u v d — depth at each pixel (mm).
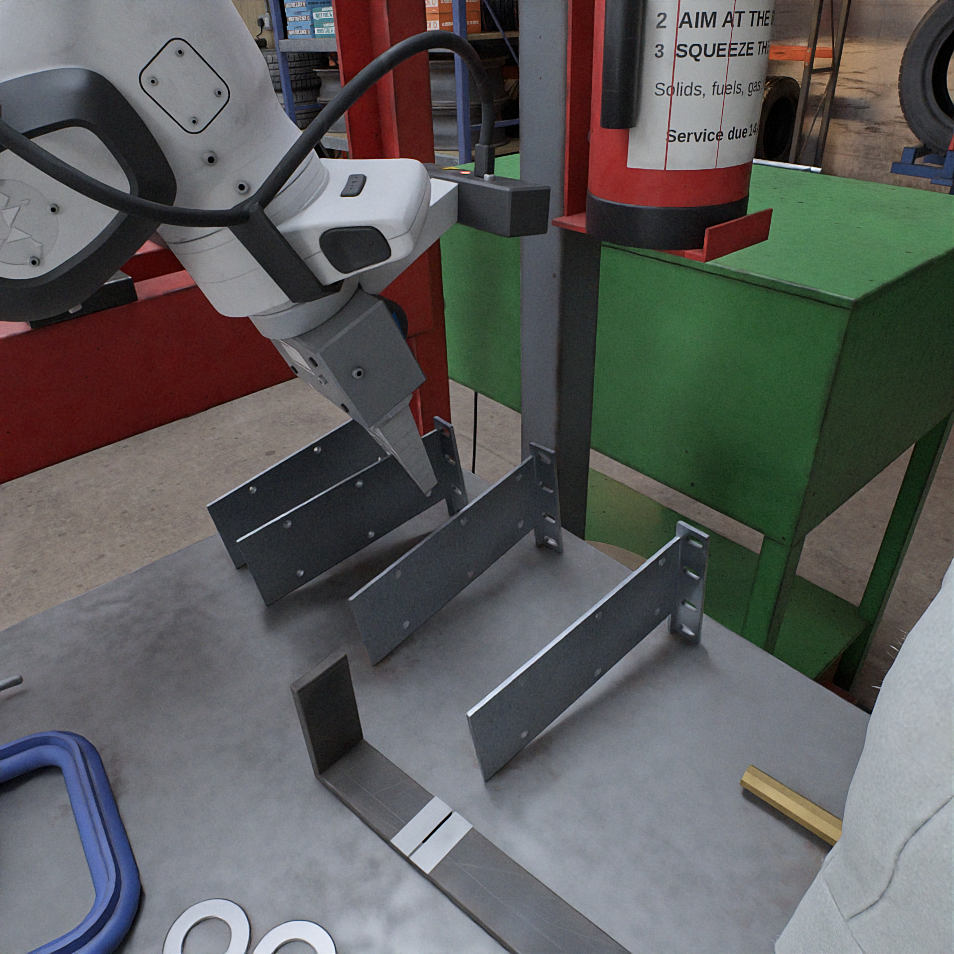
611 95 419
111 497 2074
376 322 381
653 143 440
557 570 493
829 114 4588
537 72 520
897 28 4310
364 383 392
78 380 629
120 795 360
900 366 811
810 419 730
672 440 884
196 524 1948
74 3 261
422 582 431
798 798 329
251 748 382
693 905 306
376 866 326
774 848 325
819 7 4058
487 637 444
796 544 817
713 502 871
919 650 173
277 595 475
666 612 422
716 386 803
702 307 777
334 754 363
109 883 305
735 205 467
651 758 368
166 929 305
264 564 458
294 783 364
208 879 323
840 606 1335
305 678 331
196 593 487
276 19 3572
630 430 932
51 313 310
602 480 1717
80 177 257
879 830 189
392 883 320
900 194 977
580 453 700
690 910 304
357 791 352
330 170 366
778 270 717
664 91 423
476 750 343
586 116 524
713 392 810
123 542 1893
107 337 630
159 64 281
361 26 813
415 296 833
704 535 378
